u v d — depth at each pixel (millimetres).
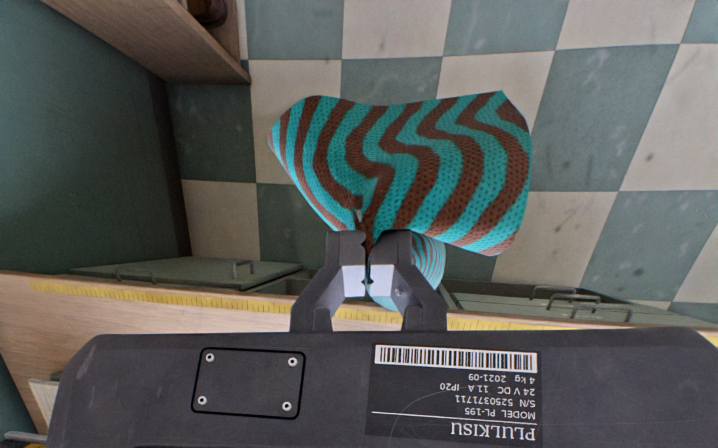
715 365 96
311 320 119
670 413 94
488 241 130
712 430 92
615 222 1169
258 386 107
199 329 673
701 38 961
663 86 1014
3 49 763
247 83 1156
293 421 104
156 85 1176
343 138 149
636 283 1239
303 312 120
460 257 1296
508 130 128
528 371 100
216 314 651
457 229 126
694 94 1012
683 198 1116
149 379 111
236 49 1062
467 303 787
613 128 1068
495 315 572
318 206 161
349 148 147
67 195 922
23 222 829
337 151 148
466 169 120
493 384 100
